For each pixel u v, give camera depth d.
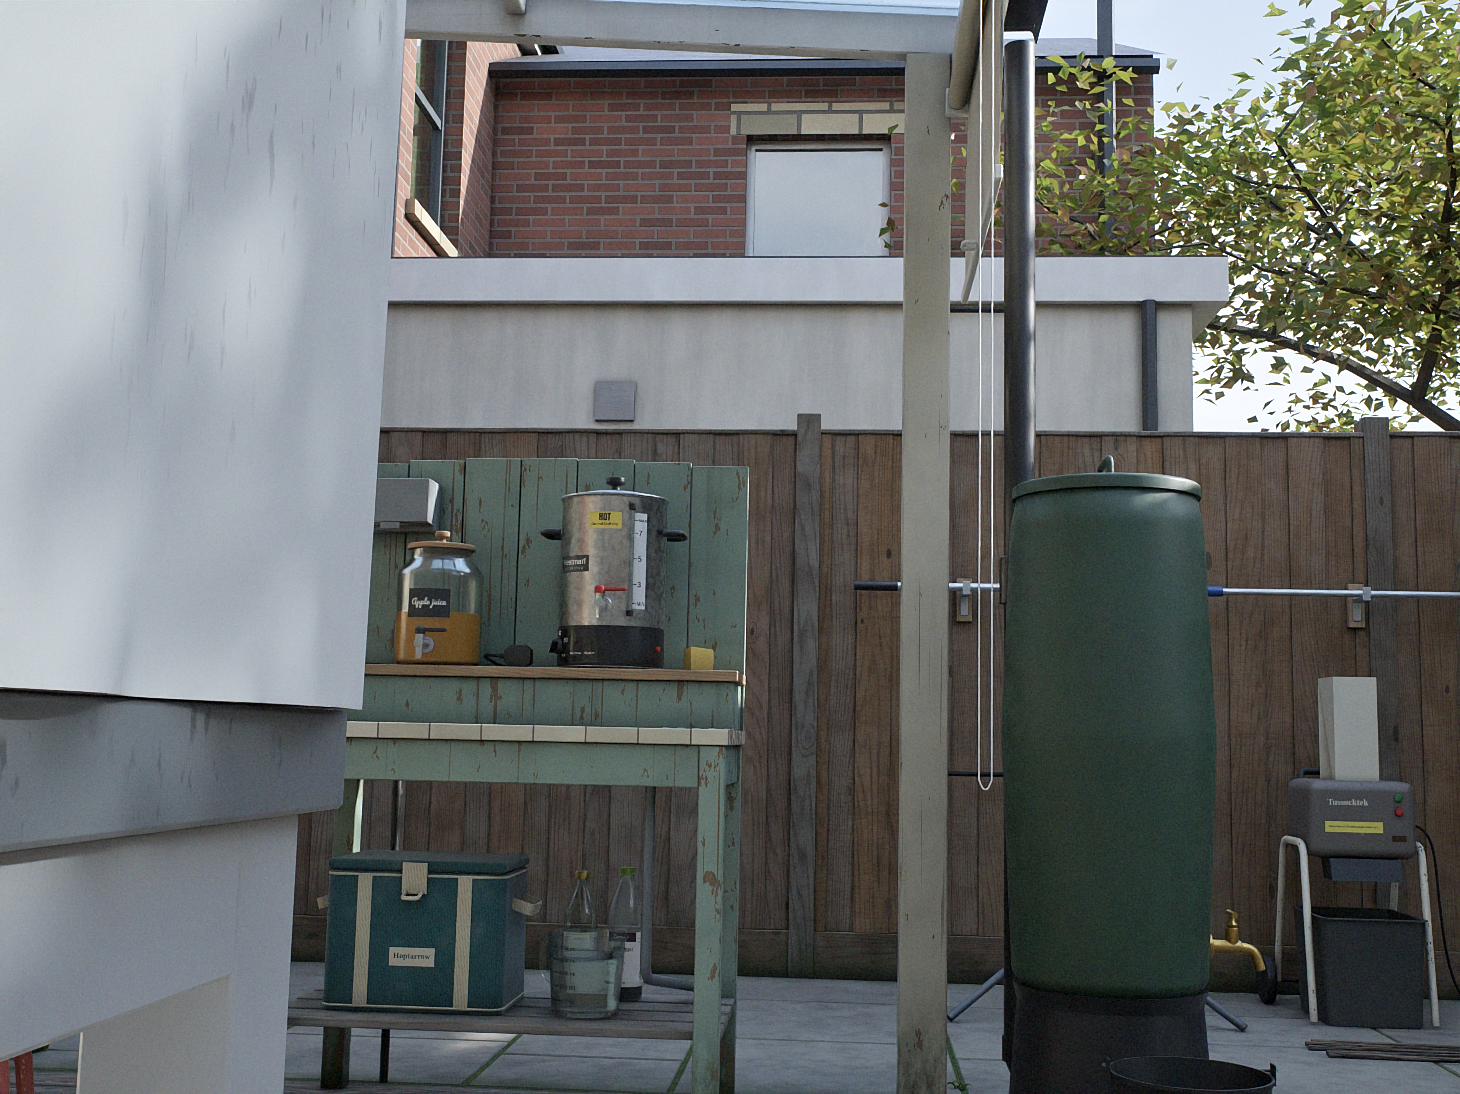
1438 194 8.681
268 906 0.443
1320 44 7.467
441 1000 3.048
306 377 0.413
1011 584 3.020
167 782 0.356
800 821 5.093
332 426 0.431
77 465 0.292
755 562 5.215
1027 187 3.404
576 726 2.965
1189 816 2.828
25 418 0.278
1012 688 2.966
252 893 0.431
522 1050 3.792
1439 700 4.995
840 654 5.162
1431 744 4.981
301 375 0.409
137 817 0.341
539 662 3.469
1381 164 8.995
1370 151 8.013
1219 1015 4.510
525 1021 2.994
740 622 3.446
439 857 3.167
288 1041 3.843
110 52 0.304
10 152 0.275
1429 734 4.985
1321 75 6.816
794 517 5.229
